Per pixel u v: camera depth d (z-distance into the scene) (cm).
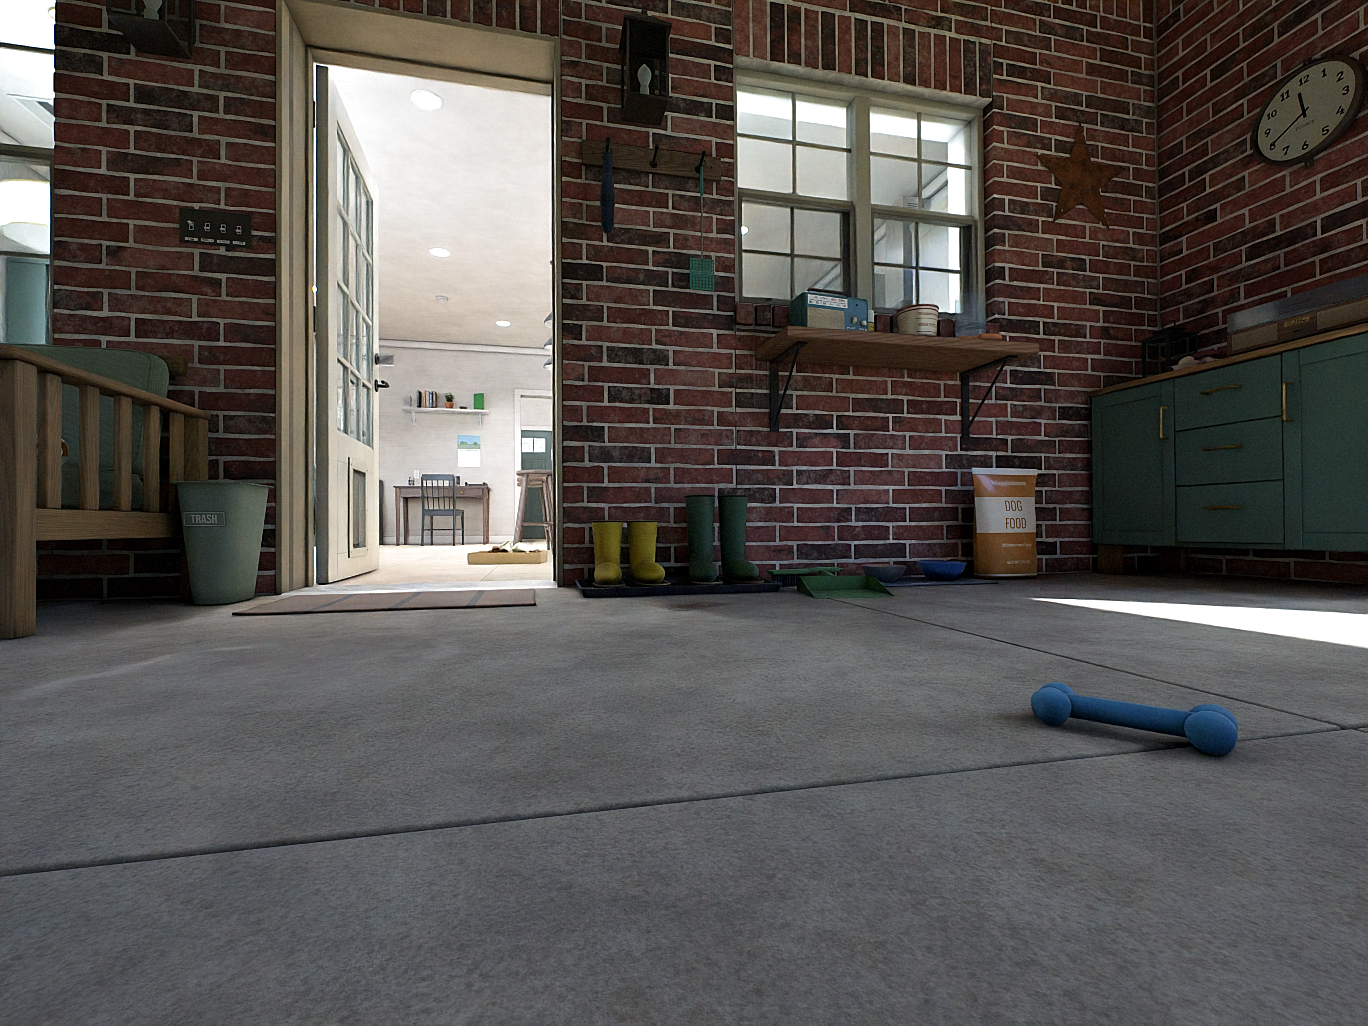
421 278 631.9
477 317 750.2
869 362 252.2
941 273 278.0
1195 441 236.4
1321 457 198.6
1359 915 35.2
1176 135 287.0
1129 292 291.8
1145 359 284.4
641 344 239.1
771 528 250.2
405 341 839.7
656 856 42.0
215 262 206.8
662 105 224.6
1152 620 142.8
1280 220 246.7
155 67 203.6
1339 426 194.1
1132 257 292.2
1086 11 288.3
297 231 224.6
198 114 206.4
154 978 30.9
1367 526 187.6
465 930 34.4
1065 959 31.8
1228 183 265.3
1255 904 36.3
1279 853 41.9
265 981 30.6
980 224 280.7
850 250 267.8
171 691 85.7
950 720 70.8
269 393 210.3
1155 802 49.7
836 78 262.1
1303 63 238.8
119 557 199.9
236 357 207.9
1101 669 95.1
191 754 61.6
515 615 157.5
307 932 34.3
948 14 271.6
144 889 38.5
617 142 237.7
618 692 83.7
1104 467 275.2
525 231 533.0
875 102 272.0
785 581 227.9
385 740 65.4
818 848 42.9
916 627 135.2
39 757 61.1
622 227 238.1
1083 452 284.6
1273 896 37.1
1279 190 247.0
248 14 209.8
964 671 94.4
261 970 31.4
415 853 42.6
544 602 184.4
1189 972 30.9
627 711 75.1
